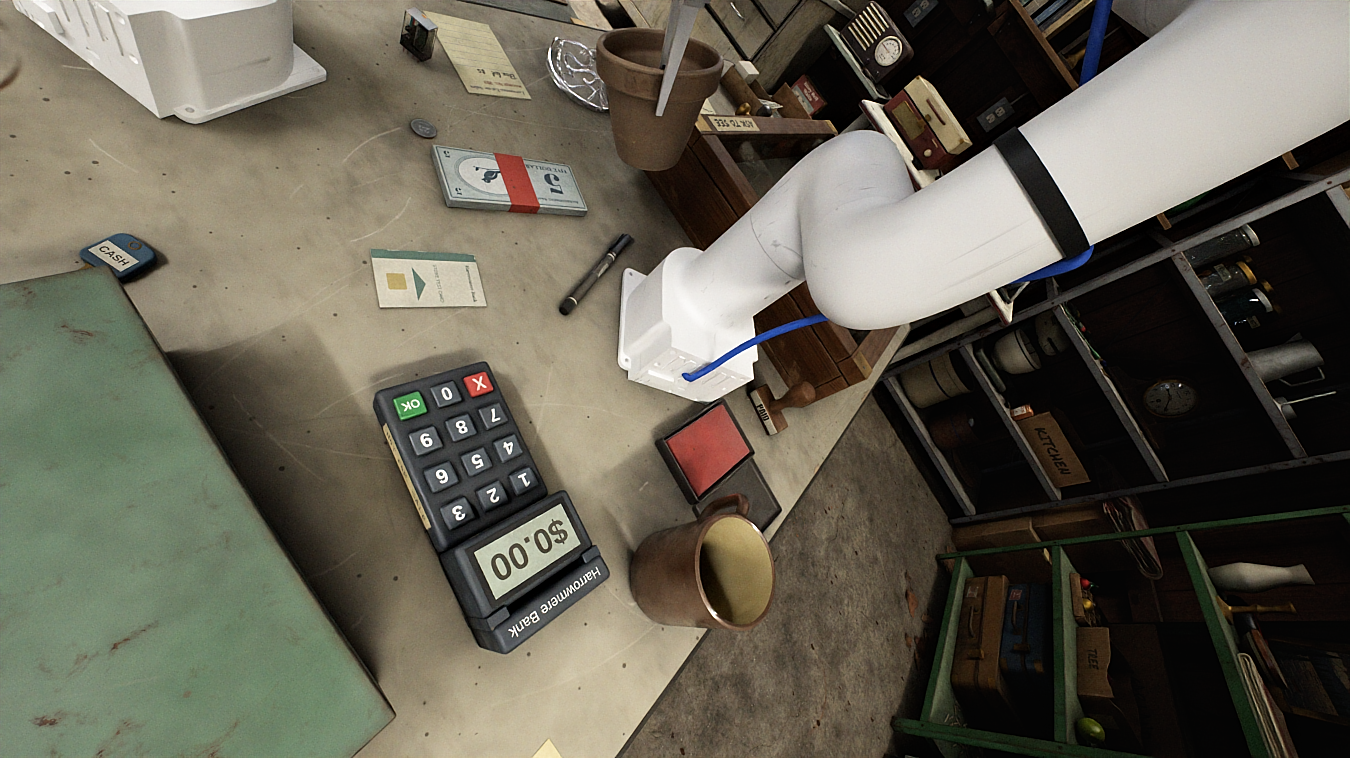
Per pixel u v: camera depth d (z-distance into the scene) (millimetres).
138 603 151
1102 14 205
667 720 1061
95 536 151
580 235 493
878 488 2040
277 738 159
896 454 2271
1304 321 1622
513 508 306
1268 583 1261
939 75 2062
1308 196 1219
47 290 168
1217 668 1481
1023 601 1687
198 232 281
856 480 1956
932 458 2263
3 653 130
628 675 334
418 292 355
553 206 470
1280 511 1771
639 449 425
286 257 308
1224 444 1899
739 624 301
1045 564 2005
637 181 597
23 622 135
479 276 395
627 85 352
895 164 288
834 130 912
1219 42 141
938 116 1683
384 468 295
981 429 2251
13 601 135
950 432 2219
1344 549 1541
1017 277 227
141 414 171
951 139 1703
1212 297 1608
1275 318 1668
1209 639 1497
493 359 374
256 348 277
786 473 537
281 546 182
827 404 654
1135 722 1277
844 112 2381
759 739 1182
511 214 447
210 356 261
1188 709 1433
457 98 466
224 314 273
